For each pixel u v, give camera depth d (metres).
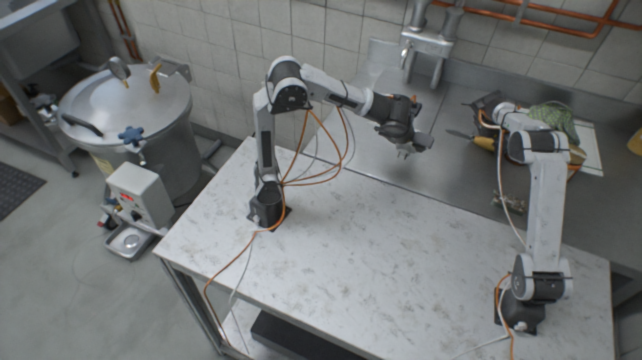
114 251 1.850
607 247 0.973
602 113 1.265
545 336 0.816
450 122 1.273
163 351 1.599
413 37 1.149
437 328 0.823
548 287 0.732
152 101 1.463
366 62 1.493
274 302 0.852
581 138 1.235
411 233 0.977
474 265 0.922
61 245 1.912
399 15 1.347
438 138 1.221
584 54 1.185
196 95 2.167
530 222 0.757
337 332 0.813
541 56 1.242
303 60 1.668
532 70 1.285
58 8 1.748
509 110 0.896
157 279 1.807
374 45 1.447
